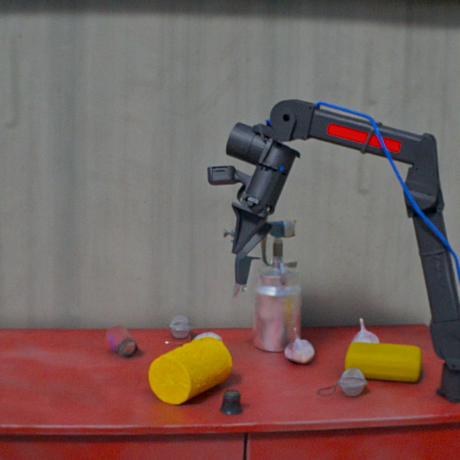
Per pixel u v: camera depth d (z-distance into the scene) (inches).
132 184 66.50
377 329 70.19
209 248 68.35
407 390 56.66
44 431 49.46
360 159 68.31
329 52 66.15
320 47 65.98
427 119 68.28
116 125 65.36
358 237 69.69
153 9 63.79
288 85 66.33
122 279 68.02
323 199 68.64
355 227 69.48
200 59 65.06
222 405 52.58
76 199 66.20
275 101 66.48
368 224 69.56
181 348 54.76
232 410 52.21
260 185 55.08
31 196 65.71
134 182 66.49
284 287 62.97
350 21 65.81
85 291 67.86
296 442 52.24
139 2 63.54
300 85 66.44
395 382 58.15
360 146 53.37
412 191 52.27
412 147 52.36
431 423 52.55
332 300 70.58
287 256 69.29
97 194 66.33
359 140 53.35
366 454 53.06
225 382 57.65
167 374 53.38
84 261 67.33
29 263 66.81
